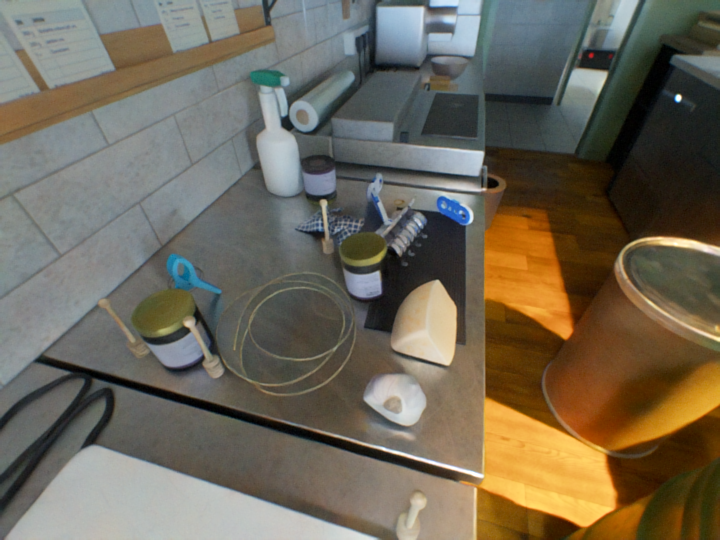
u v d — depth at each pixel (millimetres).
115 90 486
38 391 427
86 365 461
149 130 582
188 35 618
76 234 493
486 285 1826
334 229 662
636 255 1002
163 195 634
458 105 1020
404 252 581
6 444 385
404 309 484
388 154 852
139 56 536
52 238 463
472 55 1872
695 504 483
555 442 1226
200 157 711
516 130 3501
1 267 414
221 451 377
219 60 679
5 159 400
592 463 1173
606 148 2884
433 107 1008
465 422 398
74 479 342
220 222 715
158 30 561
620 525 654
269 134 711
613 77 2561
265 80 644
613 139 2827
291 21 975
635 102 2578
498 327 1615
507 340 1558
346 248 504
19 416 409
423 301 462
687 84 1791
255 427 396
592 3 3435
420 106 1042
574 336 1188
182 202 683
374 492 346
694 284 904
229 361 463
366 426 396
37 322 462
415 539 316
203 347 411
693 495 500
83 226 501
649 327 877
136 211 583
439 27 1620
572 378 1177
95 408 416
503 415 1301
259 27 824
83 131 479
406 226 611
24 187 423
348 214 732
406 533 300
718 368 819
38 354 470
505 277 1870
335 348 473
